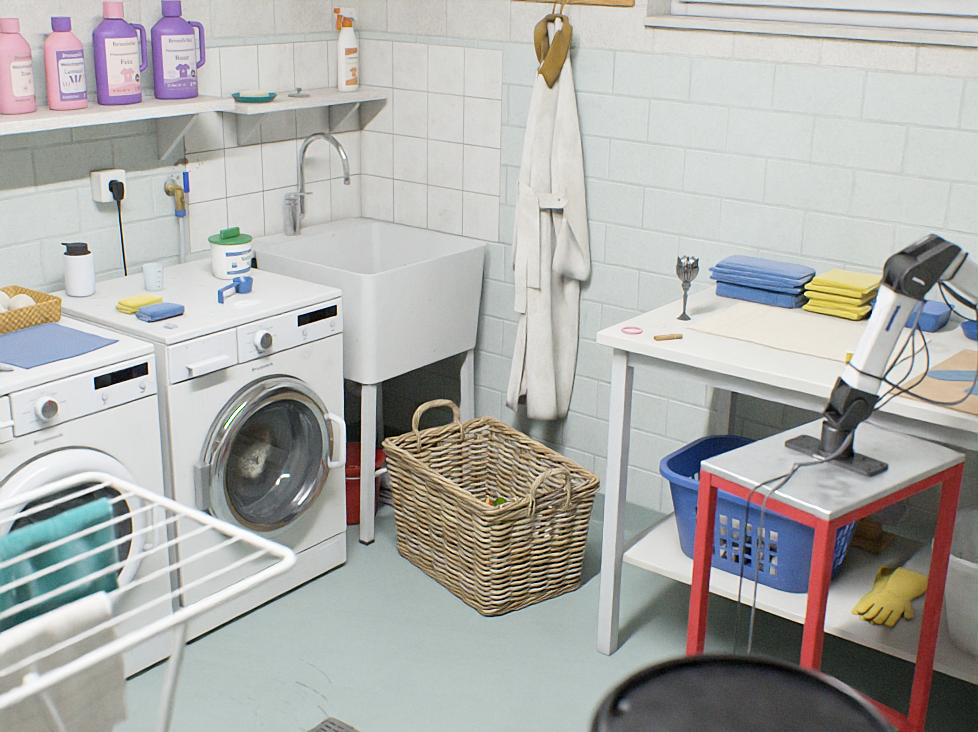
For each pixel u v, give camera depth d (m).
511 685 3.180
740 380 2.882
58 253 3.466
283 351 3.358
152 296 3.265
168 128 3.597
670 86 3.541
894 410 2.630
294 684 3.165
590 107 3.718
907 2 3.190
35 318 3.069
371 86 4.219
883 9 3.230
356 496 3.980
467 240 4.045
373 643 3.356
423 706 3.086
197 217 3.822
